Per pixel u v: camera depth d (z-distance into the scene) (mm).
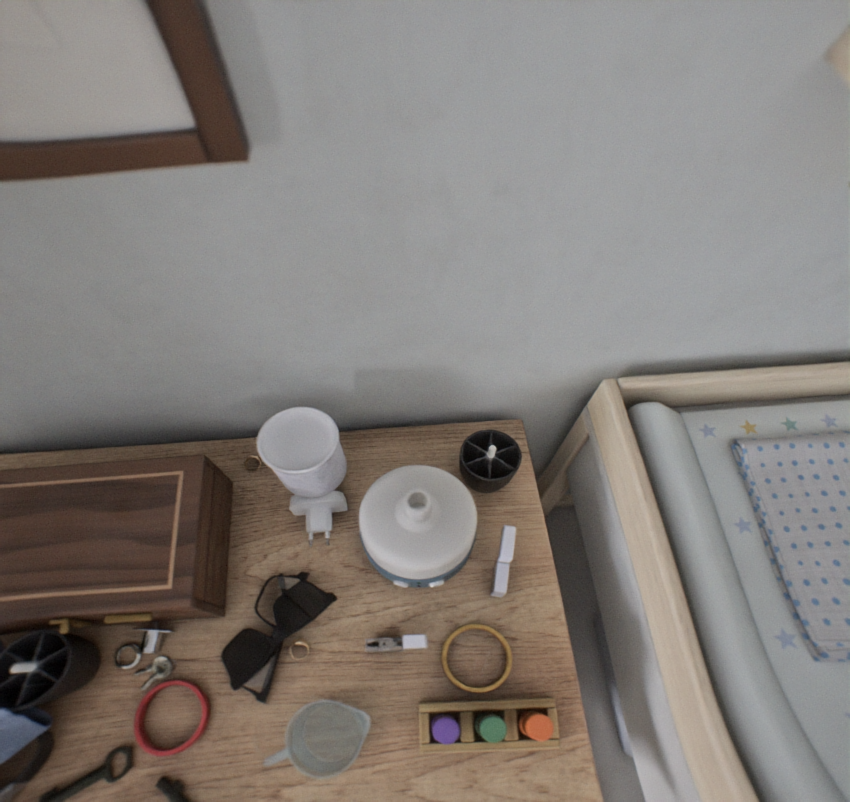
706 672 482
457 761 541
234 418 721
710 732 459
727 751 451
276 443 569
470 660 590
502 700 549
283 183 387
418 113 346
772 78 340
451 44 307
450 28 298
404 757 544
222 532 633
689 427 663
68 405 656
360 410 727
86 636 604
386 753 546
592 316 567
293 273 473
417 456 713
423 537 538
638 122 362
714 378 639
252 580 636
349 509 678
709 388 655
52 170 338
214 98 305
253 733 555
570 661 588
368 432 732
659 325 592
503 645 586
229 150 338
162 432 743
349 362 613
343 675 584
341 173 383
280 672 586
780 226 462
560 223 443
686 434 653
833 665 530
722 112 358
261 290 491
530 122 357
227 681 581
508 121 356
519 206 423
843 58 321
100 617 547
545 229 448
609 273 505
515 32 303
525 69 323
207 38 276
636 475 578
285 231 429
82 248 427
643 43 313
